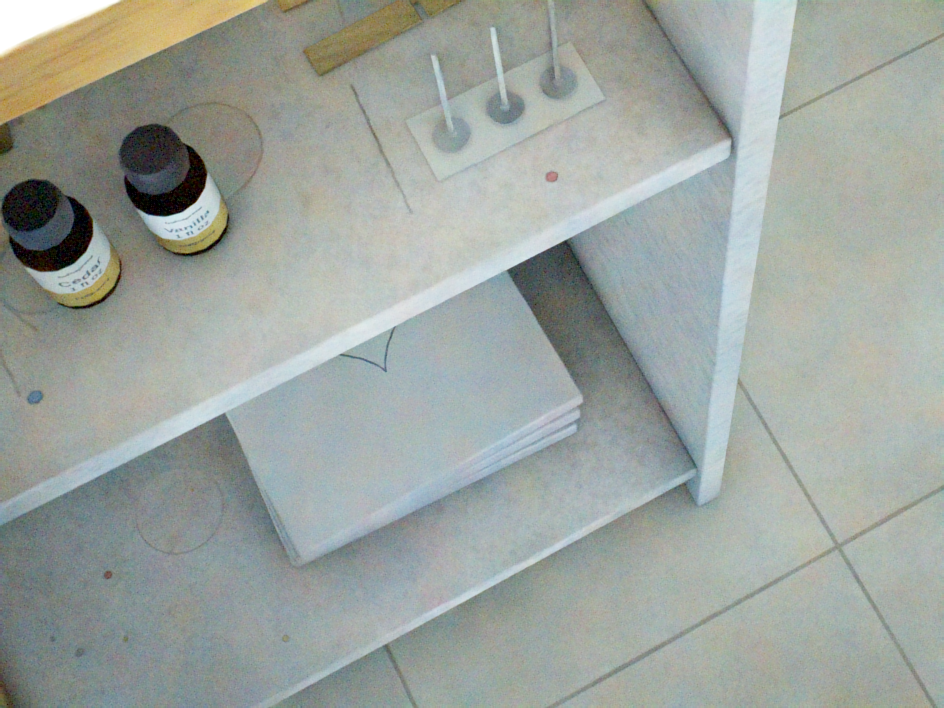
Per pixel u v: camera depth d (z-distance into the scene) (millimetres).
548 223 701
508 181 709
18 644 1137
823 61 1405
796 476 1266
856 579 1235
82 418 671
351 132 719
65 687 1125
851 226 1346
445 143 713
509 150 715
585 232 1157
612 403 1197
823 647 1216
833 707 1199
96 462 666
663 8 723
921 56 1406
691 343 999
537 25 739
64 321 687
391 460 1134
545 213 703
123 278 694
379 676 1212
